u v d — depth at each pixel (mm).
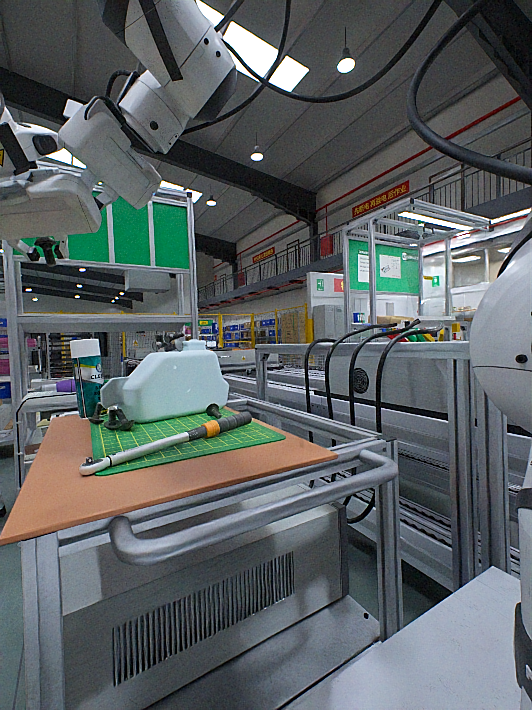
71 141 450
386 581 599
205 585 557
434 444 1141
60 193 472
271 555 620
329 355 1069
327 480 1714
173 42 413
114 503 372
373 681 340
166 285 2639
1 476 2746
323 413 1630
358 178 13153
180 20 405
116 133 483
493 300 160
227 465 472
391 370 1300
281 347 1393
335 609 687
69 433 680
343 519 707
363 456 543
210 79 442
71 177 494
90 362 796
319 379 2565
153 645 528
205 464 479
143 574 528
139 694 507
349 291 3030
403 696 326
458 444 772
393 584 595
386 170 12020
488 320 160
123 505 366
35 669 333
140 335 9016
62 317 1856
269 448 539
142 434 641
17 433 1749
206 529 340
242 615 591
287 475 490
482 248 8165
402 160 11451
